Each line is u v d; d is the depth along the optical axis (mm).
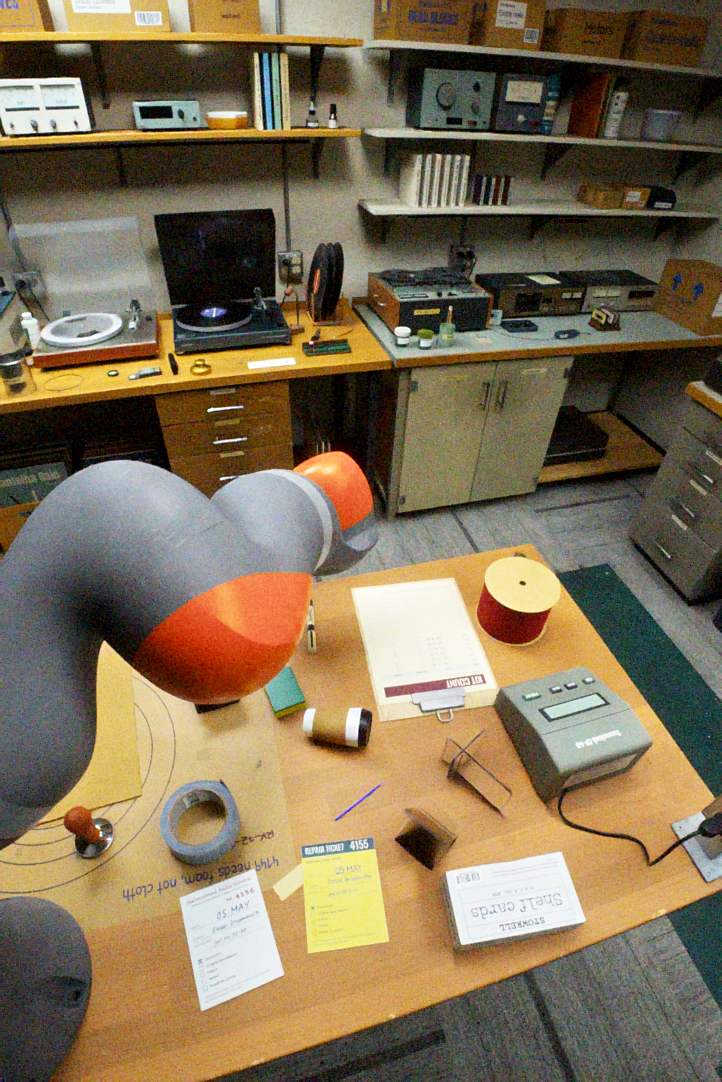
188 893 721
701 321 2325
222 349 2048
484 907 676
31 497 2235
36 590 365
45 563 366
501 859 765
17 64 1622
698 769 1742
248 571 398
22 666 360
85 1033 602
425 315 2136
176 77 1760
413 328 2161
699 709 1912
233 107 1863
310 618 1073
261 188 2069
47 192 1881
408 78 1906
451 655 1028
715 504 1986
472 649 1039
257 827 791
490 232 2426
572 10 1725
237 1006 629
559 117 2158
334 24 1772
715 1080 1165
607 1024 1248
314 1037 609
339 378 2645
